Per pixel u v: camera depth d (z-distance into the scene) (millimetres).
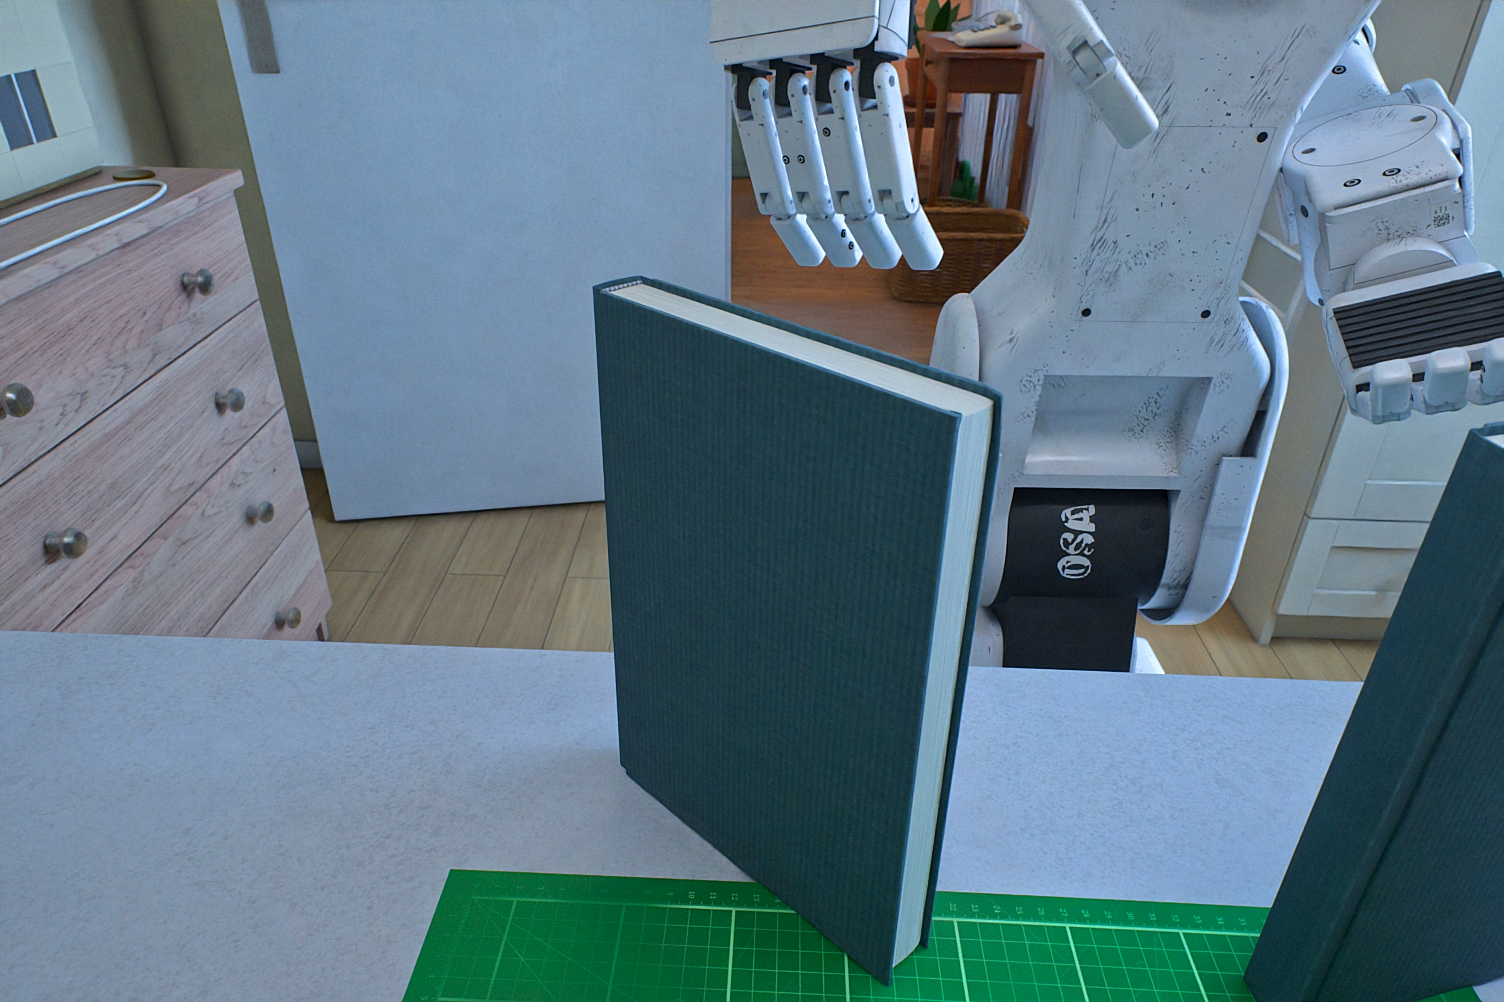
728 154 2043
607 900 465
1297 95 553
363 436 2083
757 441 372
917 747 365
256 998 425
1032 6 340
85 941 448
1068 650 771
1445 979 425
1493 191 1431
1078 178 592
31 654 617
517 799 521
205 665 609
